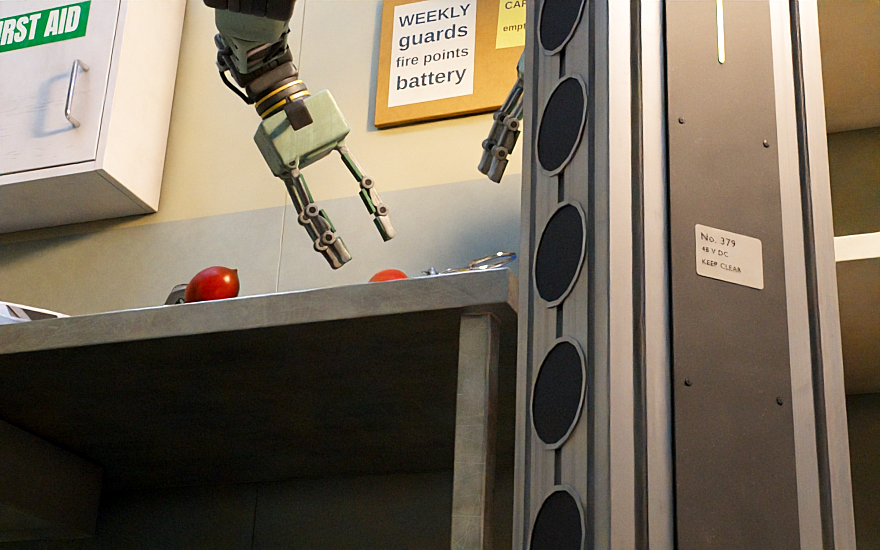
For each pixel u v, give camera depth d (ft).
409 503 6.798
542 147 2.925
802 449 2.600
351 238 7.518
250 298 5.164
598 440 2.462
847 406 6.200
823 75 6.228
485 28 7.665
